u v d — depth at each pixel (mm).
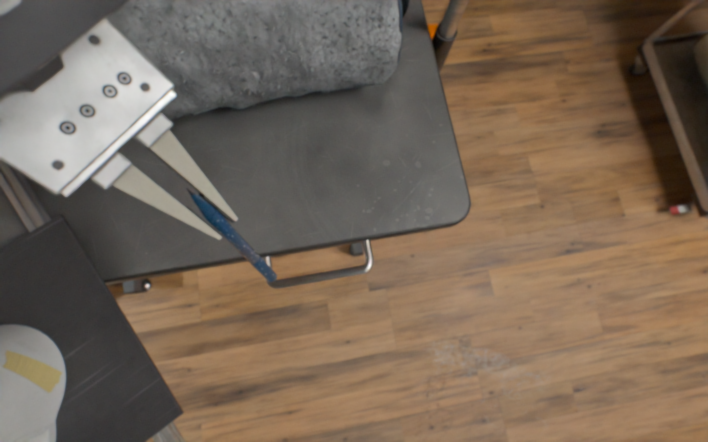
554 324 1294
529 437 1211
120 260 521
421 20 635
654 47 1406
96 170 261
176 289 1242
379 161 576
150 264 522
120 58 250
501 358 1258
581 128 1465
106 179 260
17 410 407
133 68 255
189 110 486
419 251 1320
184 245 531
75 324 475
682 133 1303
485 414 1217
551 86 1497
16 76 147
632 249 1370
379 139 583
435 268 1311
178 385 1180
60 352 467
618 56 1547
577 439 1218
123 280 522
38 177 235
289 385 1200
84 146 246
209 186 302
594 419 1235
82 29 156
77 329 474
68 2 151
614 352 1286
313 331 1241
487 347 1263
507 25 1547
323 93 595
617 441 1225
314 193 559
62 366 461
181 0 402
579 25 1569
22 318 473
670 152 1466
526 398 1236
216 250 532
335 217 553
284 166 565
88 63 241
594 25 1573
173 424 476
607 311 1315
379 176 570
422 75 612
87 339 472
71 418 453
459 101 1457
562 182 1410
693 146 1325
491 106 1461
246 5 413
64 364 465
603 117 1481
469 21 1540
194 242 532
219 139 568
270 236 541
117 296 1226
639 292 1337
